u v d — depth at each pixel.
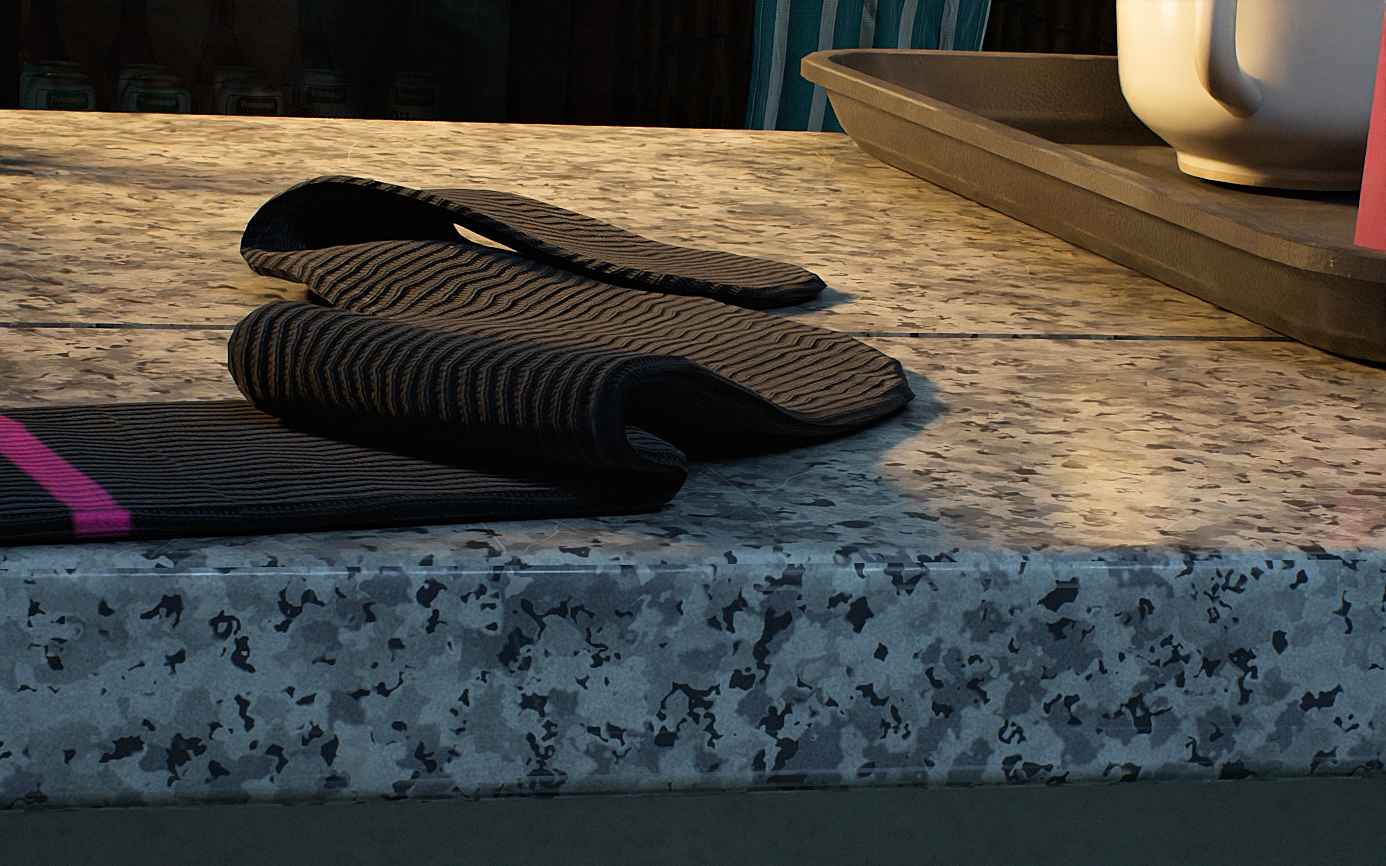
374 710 0.387
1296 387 0.518
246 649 0.382
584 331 0.507
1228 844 0.569
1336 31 0.690
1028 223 0.659
